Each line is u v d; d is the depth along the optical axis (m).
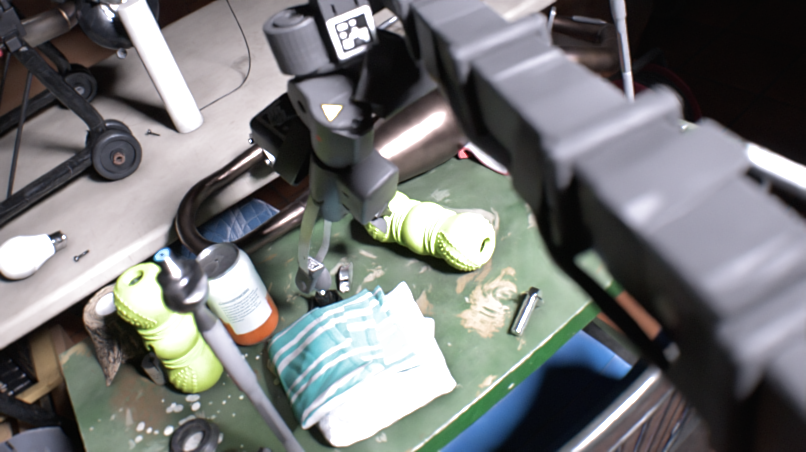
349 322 0.680
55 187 1.003
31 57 0.925
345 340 0.650
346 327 0.670
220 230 1.209
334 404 0.587
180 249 1.183
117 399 0.720
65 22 1.049
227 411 0.665
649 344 0.197
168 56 1.046
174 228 0.895
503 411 0.844
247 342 0.723
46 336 1.206
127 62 1.495
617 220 0.203
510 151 0.304
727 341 0.143
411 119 0.859
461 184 0.868
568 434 0.494
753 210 0.183
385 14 1.263
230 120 1.090
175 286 0.422
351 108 0.473
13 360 1.054
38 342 1.197
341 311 0.698
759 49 2.060
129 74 1.424
